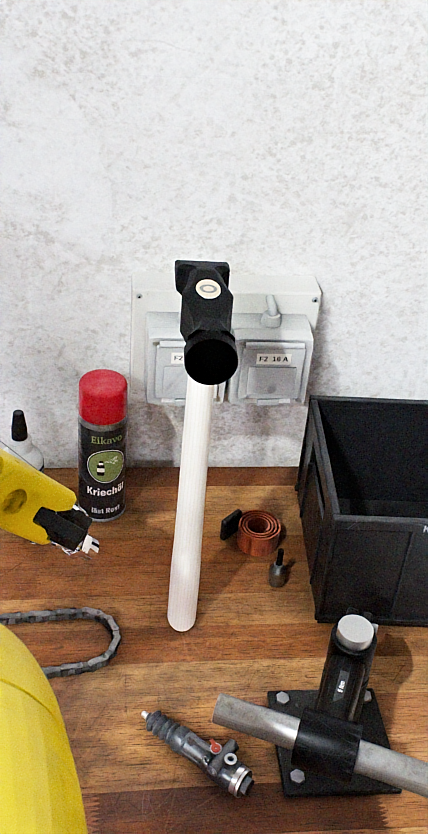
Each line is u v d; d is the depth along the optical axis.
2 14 0.854
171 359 0.966
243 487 1.121
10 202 0.952
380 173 0.977
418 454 1.078
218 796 0.804
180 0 0.862
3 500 0.697
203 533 1.052
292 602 0.982
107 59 0.884
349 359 1.106
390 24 0.894
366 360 1.110
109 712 0.859
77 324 1.040
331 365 1.108
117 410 0.973
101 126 0.918
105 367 1.076
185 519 0.855
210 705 0.873
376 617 0.953
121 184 0.953
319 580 0.952
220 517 1.076
